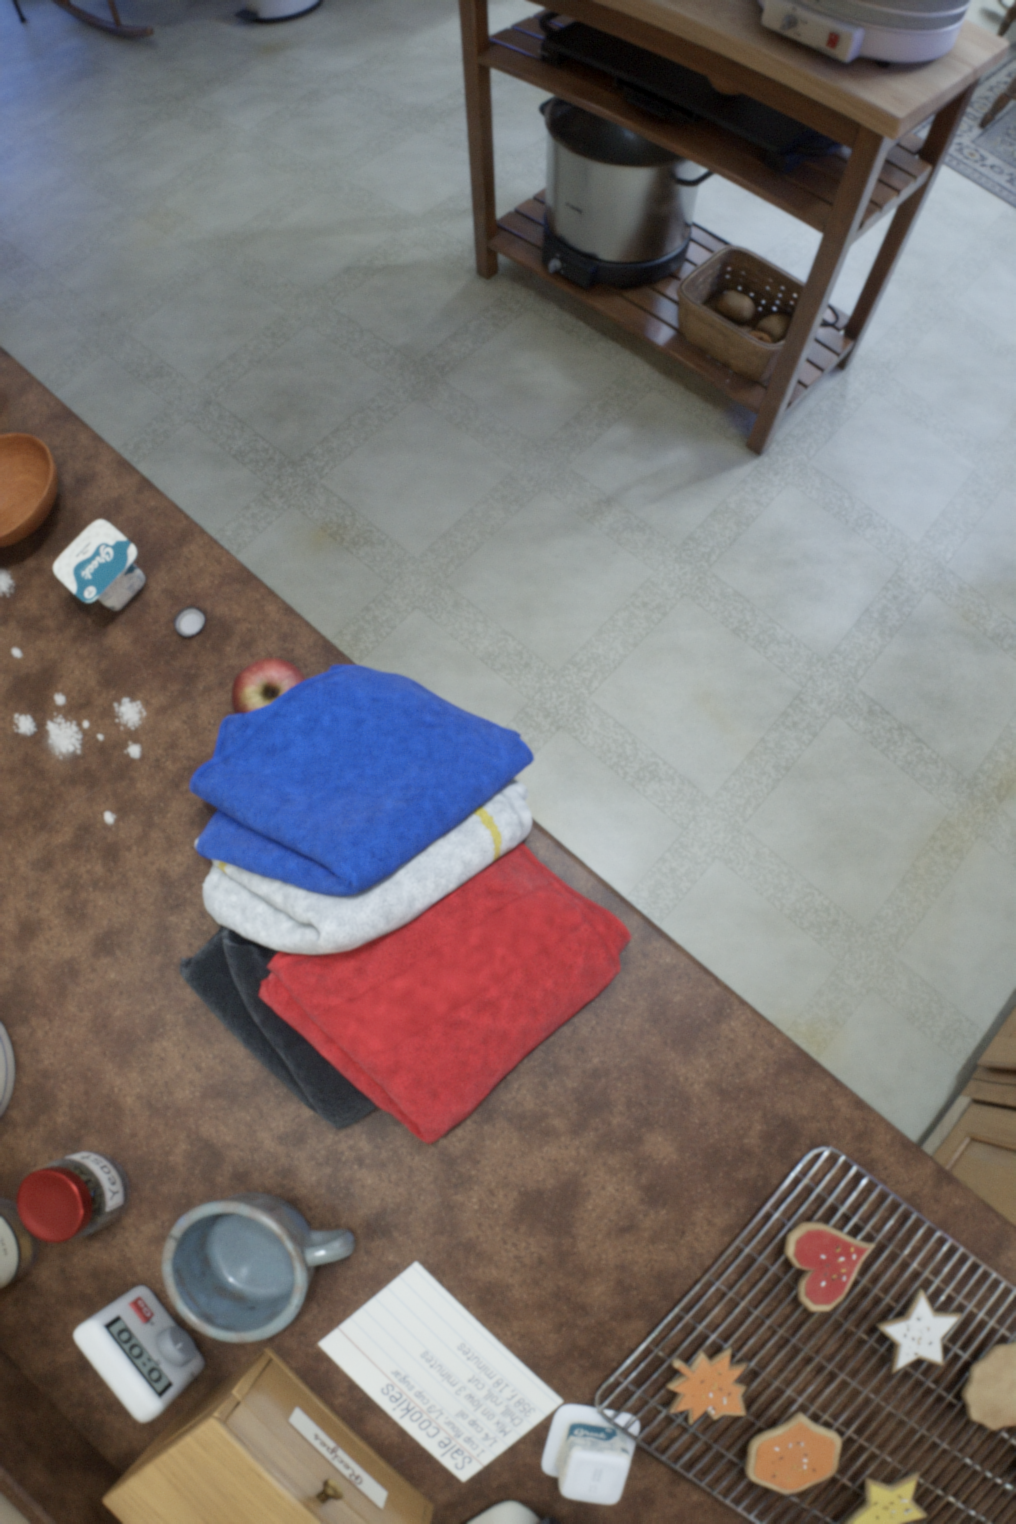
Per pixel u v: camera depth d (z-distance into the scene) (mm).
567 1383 524
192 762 668
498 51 1384
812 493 1783
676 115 1271
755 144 1286
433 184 2107
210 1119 585
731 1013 605
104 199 2149
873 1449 485
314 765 601
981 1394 486
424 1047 545
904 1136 574
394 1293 546
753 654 1671
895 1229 551
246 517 1785
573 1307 542
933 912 1511
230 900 596
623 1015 606
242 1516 392
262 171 2151
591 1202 566
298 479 1811
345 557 1749
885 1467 492
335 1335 536
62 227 2119
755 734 1621
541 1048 600
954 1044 1435
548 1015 576
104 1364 447
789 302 1713
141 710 682
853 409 1854
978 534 1752
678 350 1747
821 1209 543
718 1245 553
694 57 1110
